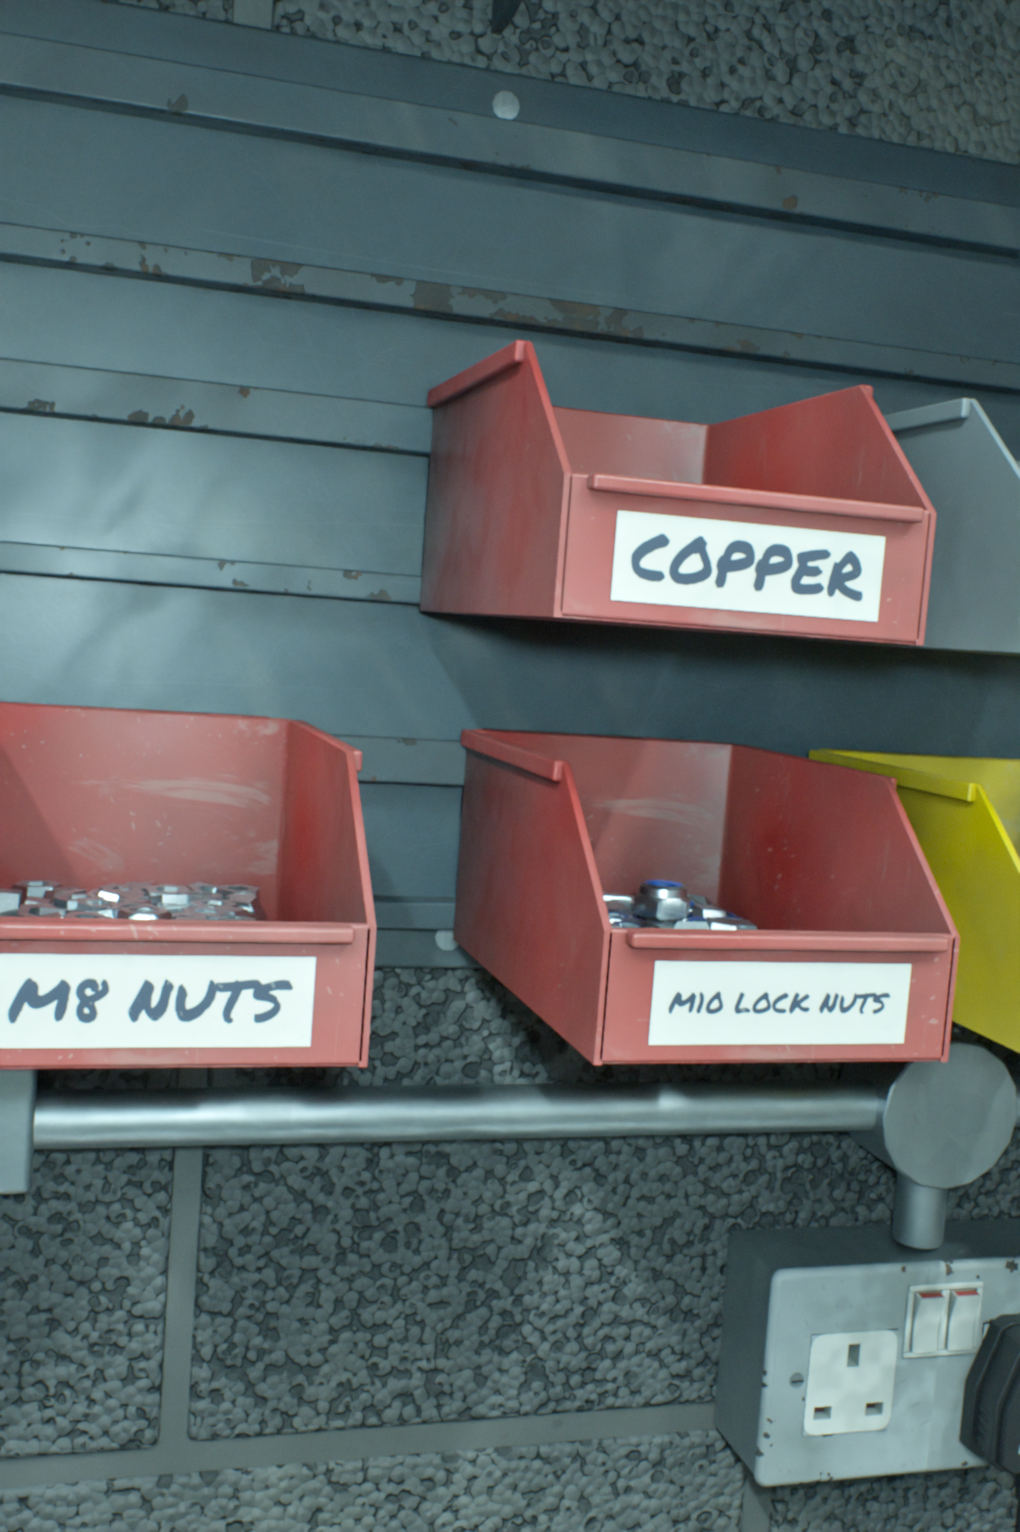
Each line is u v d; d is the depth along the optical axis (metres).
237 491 0.525
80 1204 0.546
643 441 0.548
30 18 0.492
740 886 0.558
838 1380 0.587
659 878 0.567
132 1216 0.552
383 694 0.546
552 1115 0.557
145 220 0.508
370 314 0.532
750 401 0.574
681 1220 0.615
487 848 0.507
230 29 0.509
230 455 0.523
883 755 0.587
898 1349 0.594
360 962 0.379
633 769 0.559
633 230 0.555
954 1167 0.600
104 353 0.509
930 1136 0.595
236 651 0.531
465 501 0.475
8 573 0.507
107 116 0.502
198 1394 0.567
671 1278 0.616
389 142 0.516
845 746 0.599
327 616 0.538
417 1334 0.588
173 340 0.514
